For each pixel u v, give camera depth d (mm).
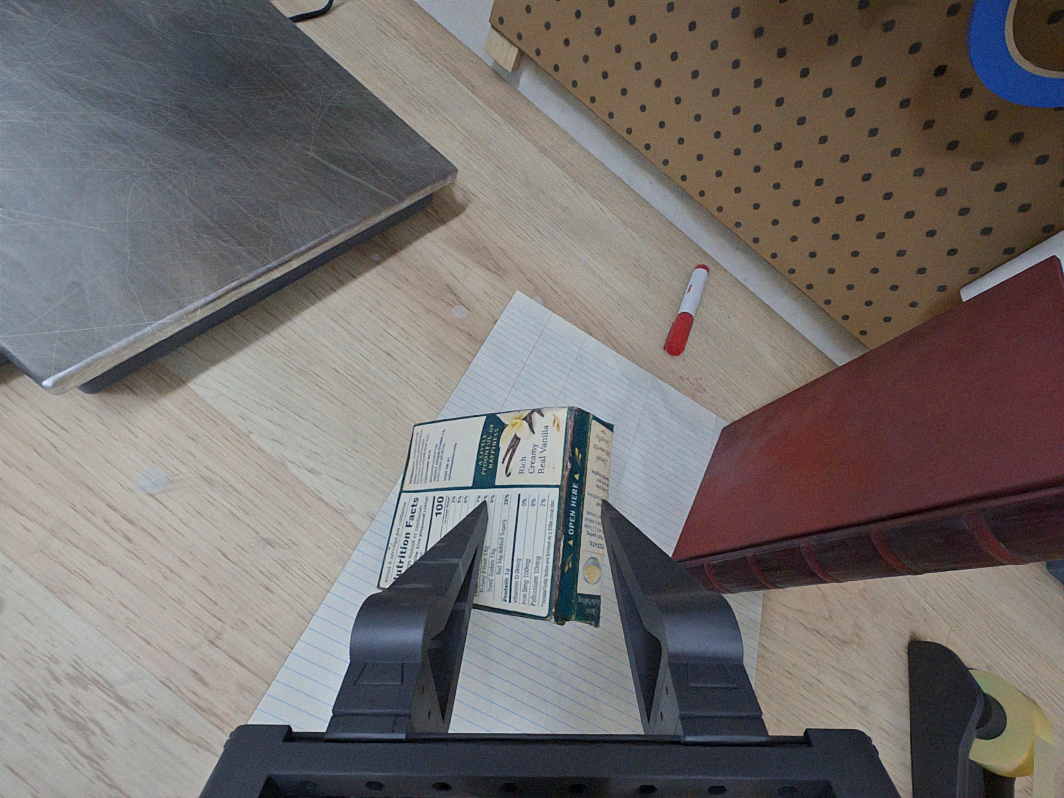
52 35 287
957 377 236
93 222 249
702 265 511
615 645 310
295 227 295
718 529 325
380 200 330
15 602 214
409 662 120
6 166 244
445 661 152
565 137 545
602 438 205
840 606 399
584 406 386
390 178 343
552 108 548
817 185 429
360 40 479
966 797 327
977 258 402
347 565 271
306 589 259
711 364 470
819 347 562
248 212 286
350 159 336
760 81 403
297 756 103
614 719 290
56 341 219
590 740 107
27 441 240
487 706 267
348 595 264
